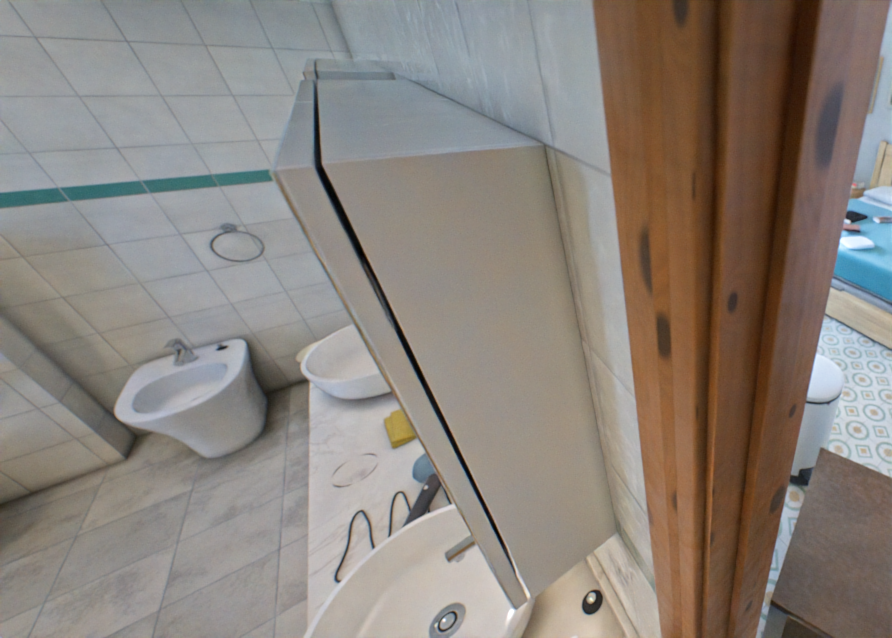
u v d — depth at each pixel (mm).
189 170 1756
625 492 479
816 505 1413
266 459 1897
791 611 1134
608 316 323
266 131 1864
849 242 3107
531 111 307
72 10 1438
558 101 262
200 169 1776
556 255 352
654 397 278
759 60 161
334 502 1050
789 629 1314
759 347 260
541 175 316
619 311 301
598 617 868
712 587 392
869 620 1126
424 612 841
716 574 384
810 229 222
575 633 842
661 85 167
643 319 249
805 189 202
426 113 406
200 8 1615
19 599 1390
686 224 189
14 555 1502
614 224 257
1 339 1540
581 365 423
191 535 1595
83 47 1479
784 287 227
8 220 1513
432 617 835
